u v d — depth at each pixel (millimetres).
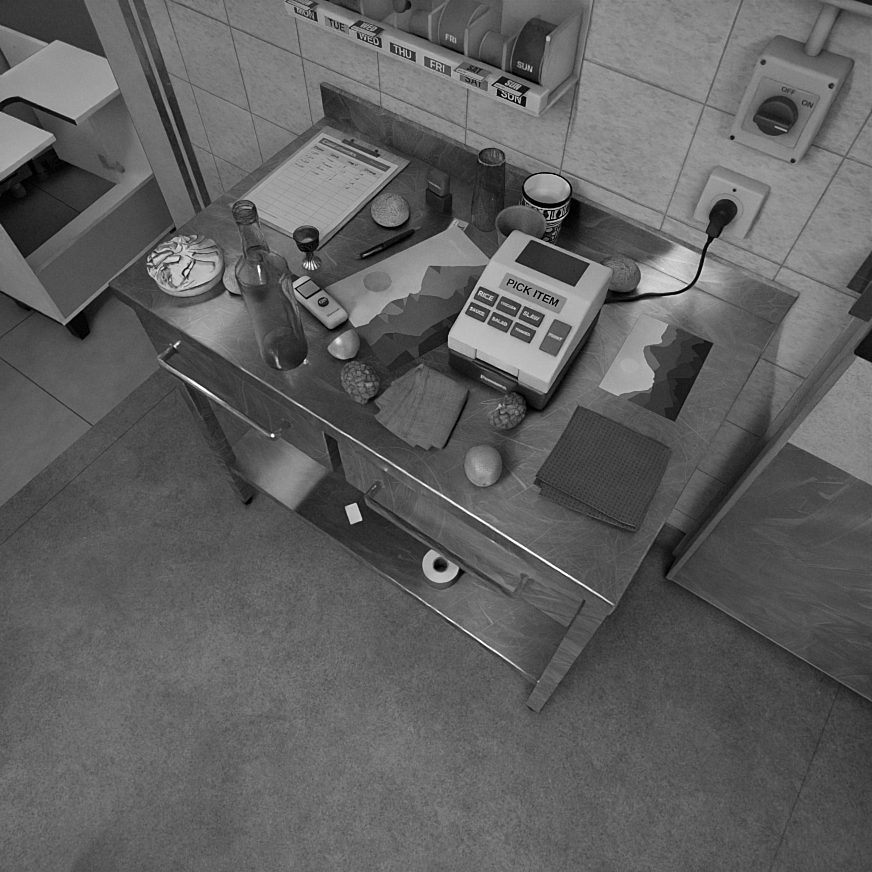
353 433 1050
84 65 2036
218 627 1793
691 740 1653
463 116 1267
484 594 1600
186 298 1194
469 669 1739
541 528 968
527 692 1710
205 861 1522
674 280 1218
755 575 1583
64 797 1587
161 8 1560
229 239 1270
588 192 1221
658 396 1087
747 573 1596
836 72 826
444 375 1075
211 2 1449
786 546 1441
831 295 1084
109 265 2256
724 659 1752
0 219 2600
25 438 2094
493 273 1051
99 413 2142
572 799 1587
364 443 1041
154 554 1898
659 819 1566
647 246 1207
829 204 987
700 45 939
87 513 1963
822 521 1322
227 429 2112
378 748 1642
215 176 1940
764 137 912
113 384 2200
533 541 958
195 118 1794
